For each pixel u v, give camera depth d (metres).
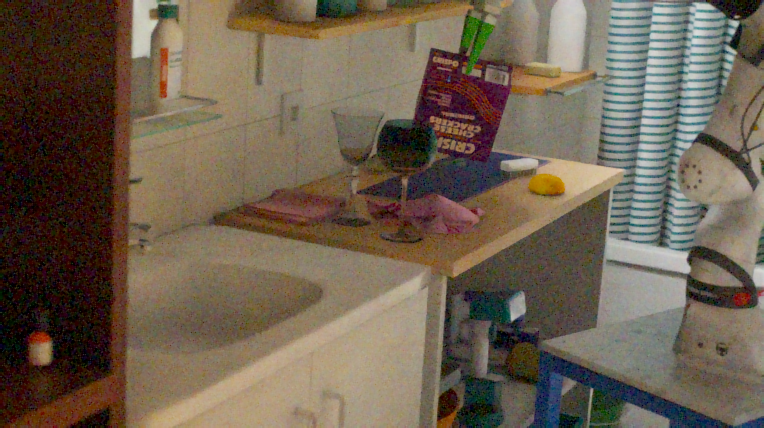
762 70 2.378
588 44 4.434
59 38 1.581
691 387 2.404
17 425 1.482
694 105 3.703
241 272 2.344
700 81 3.694
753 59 2.369
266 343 1.974
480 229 2.650
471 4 2.750
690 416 2.352
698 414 2.339
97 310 1.627
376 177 3.018
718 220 2.515
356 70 3.060
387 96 3.215
